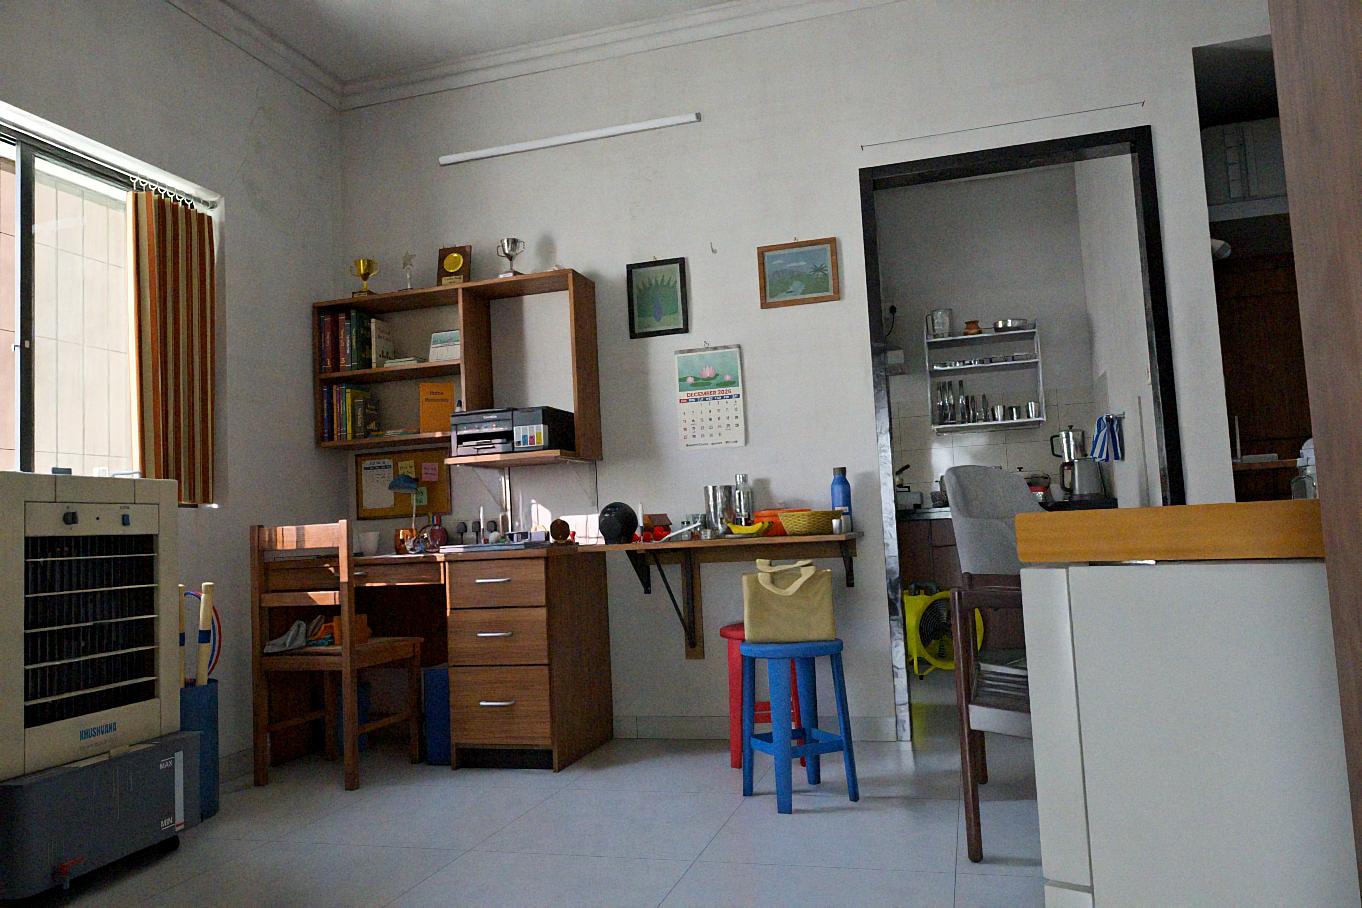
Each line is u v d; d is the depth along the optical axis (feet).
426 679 11.717
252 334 12.359
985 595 7.526
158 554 8.887
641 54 13.155
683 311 12.706
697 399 12.596
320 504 13.405
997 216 19.480
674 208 12.886
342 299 13.311
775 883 7.213
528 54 13.441
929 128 12.007
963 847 7.789
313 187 13.758
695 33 12.894
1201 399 10.964
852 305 12.139
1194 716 1.197
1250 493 17.934
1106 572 1.267
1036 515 1.324
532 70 13.568
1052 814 1.304
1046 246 19.183
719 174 12.738
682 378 12.671
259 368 12.437
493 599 11.237
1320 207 0.770
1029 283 19.231
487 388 13.307
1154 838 1.221
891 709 11.710
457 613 11.356
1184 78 11.221
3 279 15.316
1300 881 1.125
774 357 12.381
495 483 13.377
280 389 12.790
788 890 7.062
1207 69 15.213
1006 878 7.078
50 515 7.796
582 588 11.998
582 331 12.578
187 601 11.029
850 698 11.854
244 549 11.950
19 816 7.130
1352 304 0.717
